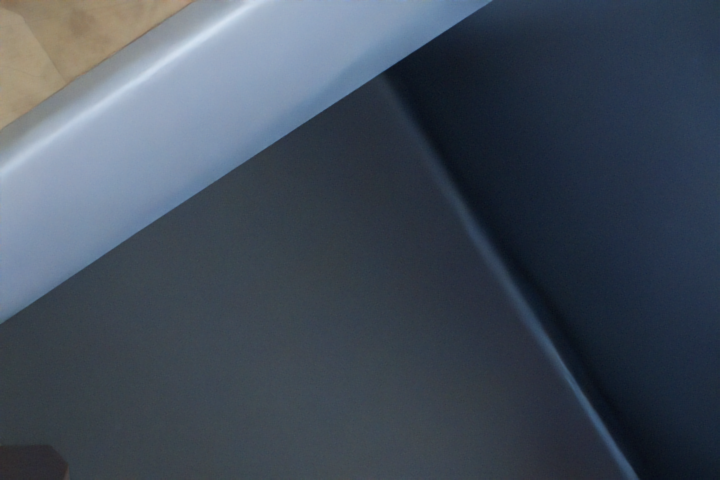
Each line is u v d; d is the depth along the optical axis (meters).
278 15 0.130
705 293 0.221
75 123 0.126
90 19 0.419
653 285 0.234
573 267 0.256
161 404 0.270
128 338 0.268
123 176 0.133
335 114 0.272
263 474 0.275
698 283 0.221
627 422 0.282
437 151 0.275
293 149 0.271
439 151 0.275
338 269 0.275
